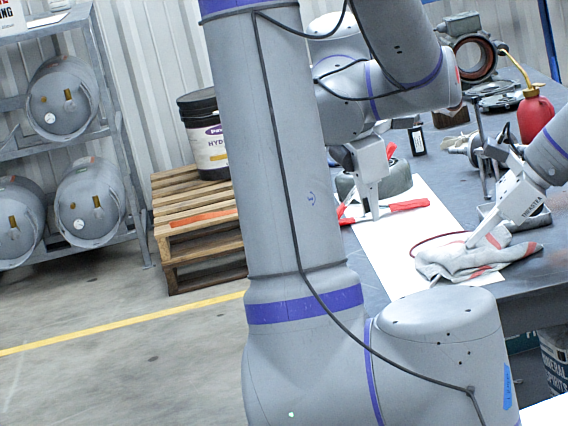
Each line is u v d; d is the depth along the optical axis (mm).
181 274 6613
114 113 7477
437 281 2771
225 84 2050
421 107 2552
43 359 5912
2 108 7339
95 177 6911
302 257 2037
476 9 7513
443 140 3860
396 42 2323
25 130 7450
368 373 2015
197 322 5918
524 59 7576
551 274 2728
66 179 6975
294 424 2045
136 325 6058
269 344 2049
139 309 6257
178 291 6332
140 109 7474
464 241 2879
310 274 2039
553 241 2907
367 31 2305
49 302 6661
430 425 2017
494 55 4413
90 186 6884
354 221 3327
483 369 2000
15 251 6916
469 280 2794
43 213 7073
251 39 2026
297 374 2033
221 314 5946
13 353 6073
